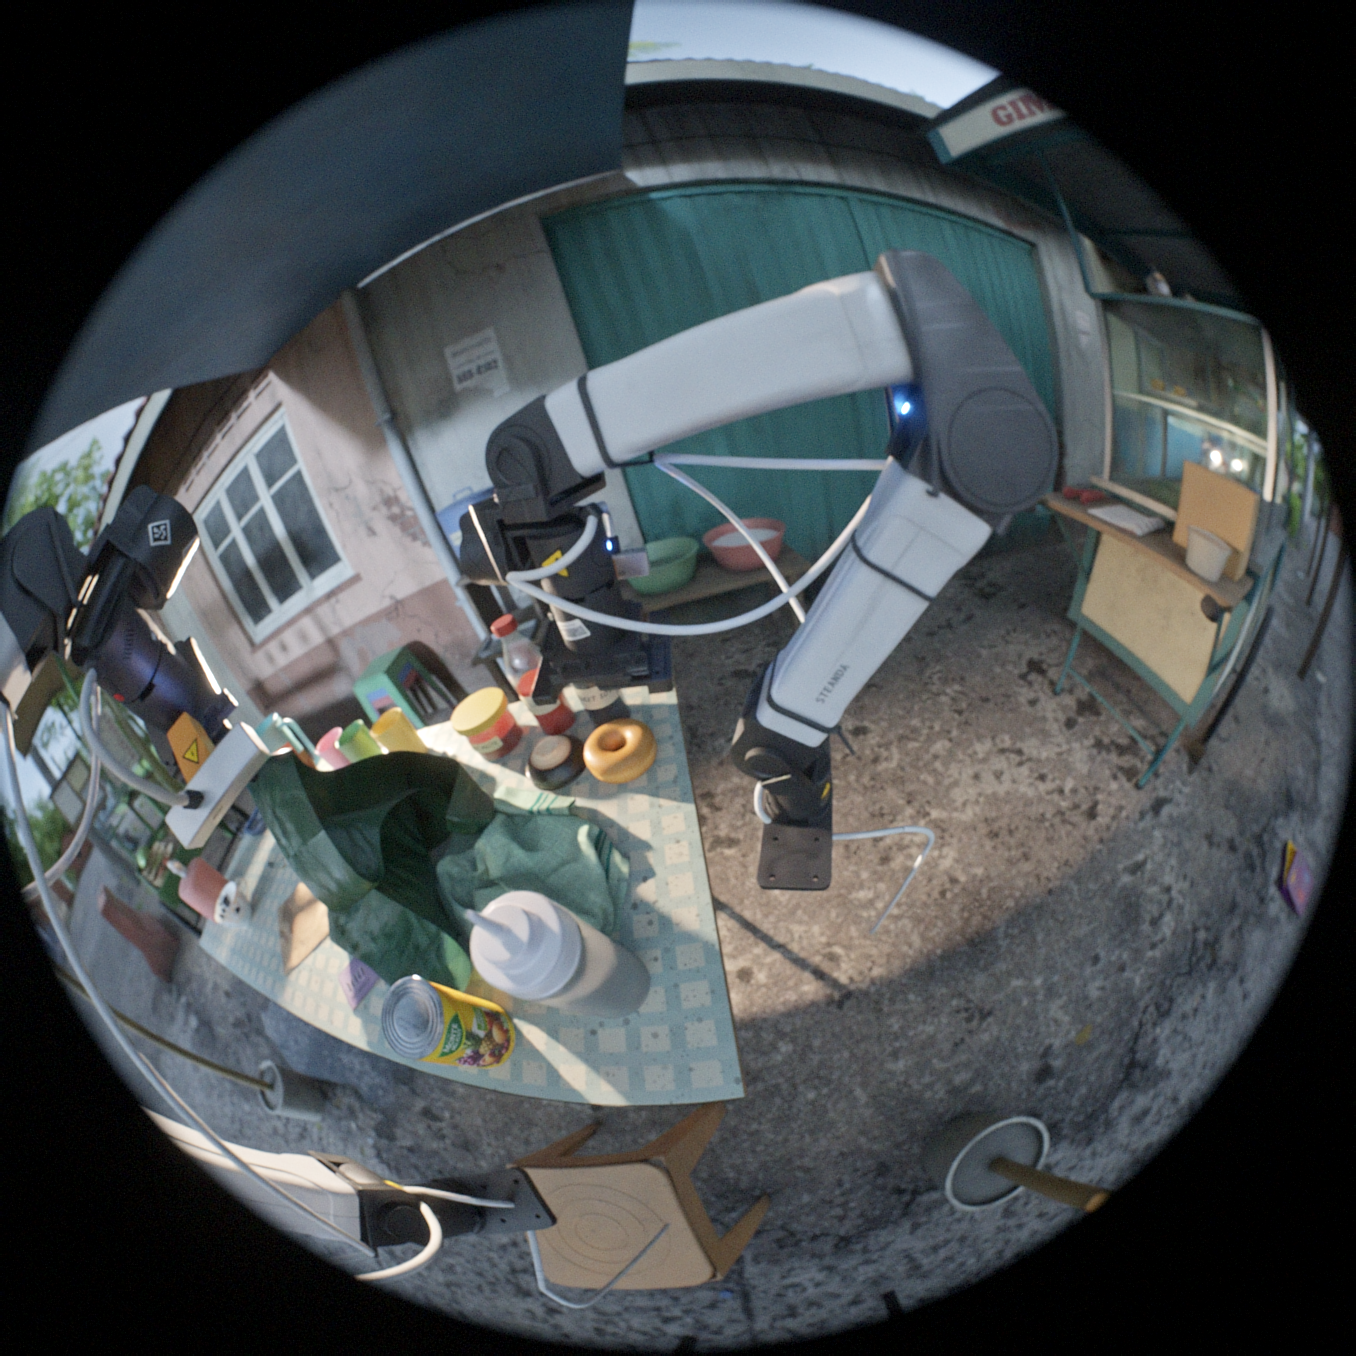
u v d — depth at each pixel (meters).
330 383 1.020
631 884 0.356
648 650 0.330
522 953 0.162
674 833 0.394
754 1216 0.183
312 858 0.206
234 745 0.128
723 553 1.452
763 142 0.532
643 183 0.718
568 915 0.206
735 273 1.083
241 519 1.295
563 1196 0.171
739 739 0.296
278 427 1.082
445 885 0.352
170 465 0.783
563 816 0.426
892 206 0.733
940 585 0.176
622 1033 0.233
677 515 1.769
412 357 1.079
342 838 0.252
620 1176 0.209
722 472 1.669
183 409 0.633
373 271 0.715
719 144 0.558
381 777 0.391
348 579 1.622
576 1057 0.216
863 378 0.125
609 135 0.397
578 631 0.291
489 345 1.132
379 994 0.263
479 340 1.108
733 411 0.160
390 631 1.846
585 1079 0.198
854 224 0.857
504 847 0.385
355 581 1.638
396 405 1.194
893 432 0.177
